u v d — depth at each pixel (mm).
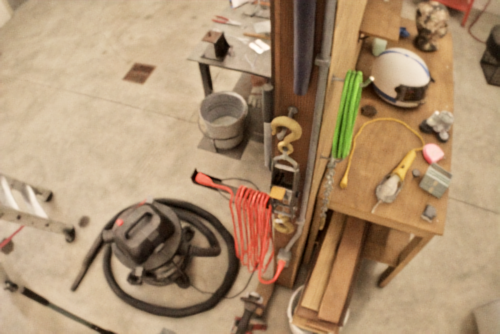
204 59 2076
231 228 2454
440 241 2295
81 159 2823
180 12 3777
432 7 1748
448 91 1805
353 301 2146
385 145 1641
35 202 2299
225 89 3106
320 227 1440
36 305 2201
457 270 2174
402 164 1515
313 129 901
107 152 2840
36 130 3034
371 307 2115
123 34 3652
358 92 906
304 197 1189
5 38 3962
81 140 2926
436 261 2225
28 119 3119
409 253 1676
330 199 1518
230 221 2480
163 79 3223
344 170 1585
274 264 1923
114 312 2181
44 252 2413
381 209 1478
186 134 2880
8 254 2407
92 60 3469
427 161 1584
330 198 1520
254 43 2122
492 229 2296
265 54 2069
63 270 2338
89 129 2981
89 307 2199
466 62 3203
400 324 2037
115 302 2217
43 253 2409
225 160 2733
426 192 1503
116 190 2654
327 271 1671
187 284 2150
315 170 1108
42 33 3885
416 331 2000
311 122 911
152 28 3658
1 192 2072
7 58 3708
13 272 2331
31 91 3326
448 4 3392
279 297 2195
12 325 2120
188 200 2579
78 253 2403
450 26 3519
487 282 2101
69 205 2608
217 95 2156
